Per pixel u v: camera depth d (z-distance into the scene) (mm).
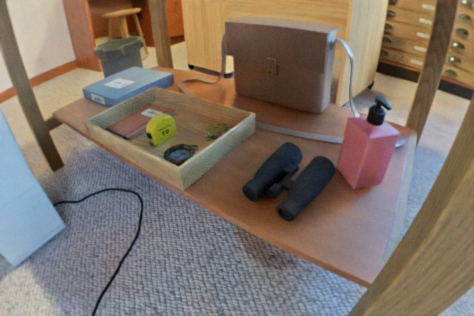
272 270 615
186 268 622
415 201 773
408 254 175
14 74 677
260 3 1211
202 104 740
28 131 1235
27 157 1025
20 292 519
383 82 1661
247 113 663
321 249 402
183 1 1537
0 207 501
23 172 540
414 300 180
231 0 1318
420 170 899
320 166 483
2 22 573
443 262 147
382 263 390
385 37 1625
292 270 613
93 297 541
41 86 1899
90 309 515
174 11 2404
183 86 951
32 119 789
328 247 404
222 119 726
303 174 476
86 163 976
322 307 530
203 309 536
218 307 541
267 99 821
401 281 179
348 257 386
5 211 516
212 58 1622
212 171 564
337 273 378
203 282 592
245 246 675
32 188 573
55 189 851
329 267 381
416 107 699
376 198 486
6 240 530
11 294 509
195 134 675
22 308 485
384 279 220
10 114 1470
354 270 366
